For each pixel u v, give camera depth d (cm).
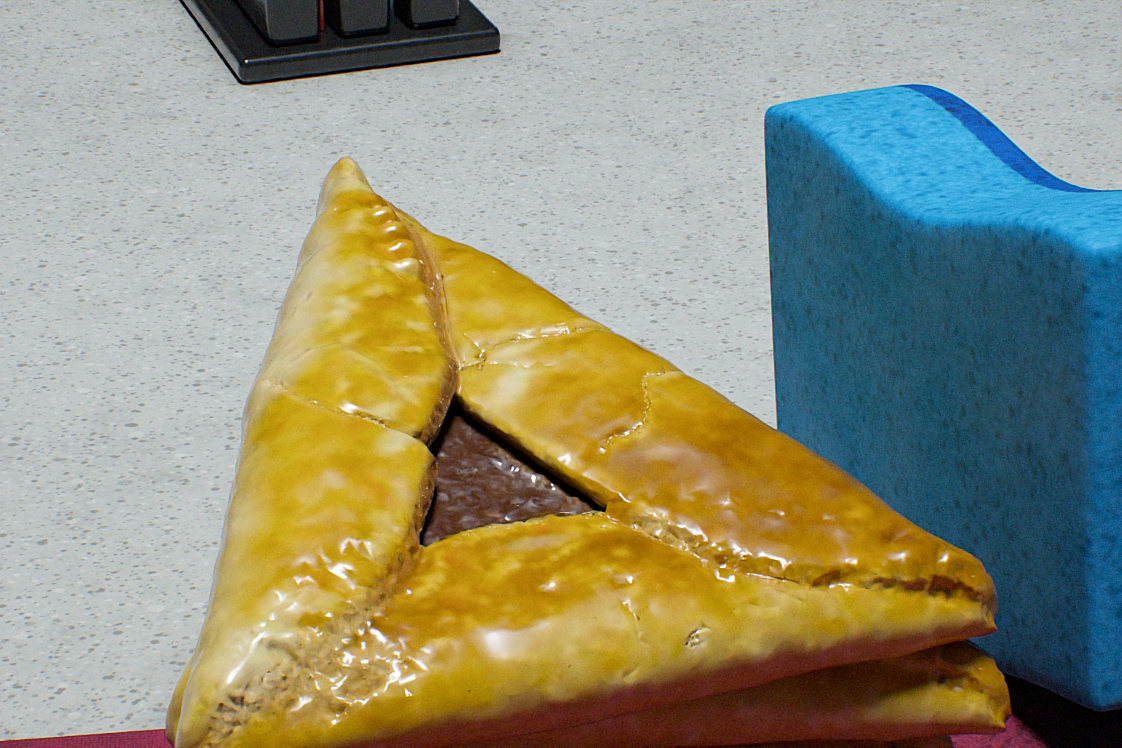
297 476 37.5
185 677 37.6
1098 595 38.8
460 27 67.2
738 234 58.0
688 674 36.7
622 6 70.1
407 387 39.2
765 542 37.8
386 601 36.5
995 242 39.7
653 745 38.2
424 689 35.6
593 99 64.7
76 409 51.6
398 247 42.0
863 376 44.3
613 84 65.5
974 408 41.0
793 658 37.4
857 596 37.7
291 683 35.5
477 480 39.0
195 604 45.6
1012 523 40.5
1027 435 39.7
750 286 55.9
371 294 40.8
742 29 68.6
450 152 62.0
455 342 40.6
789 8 69.9
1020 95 64.6
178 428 50.9
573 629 36.3
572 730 37.8
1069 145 62.0
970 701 38.7
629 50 67.4
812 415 46.3
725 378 52.4
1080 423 38.3
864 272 43.7
